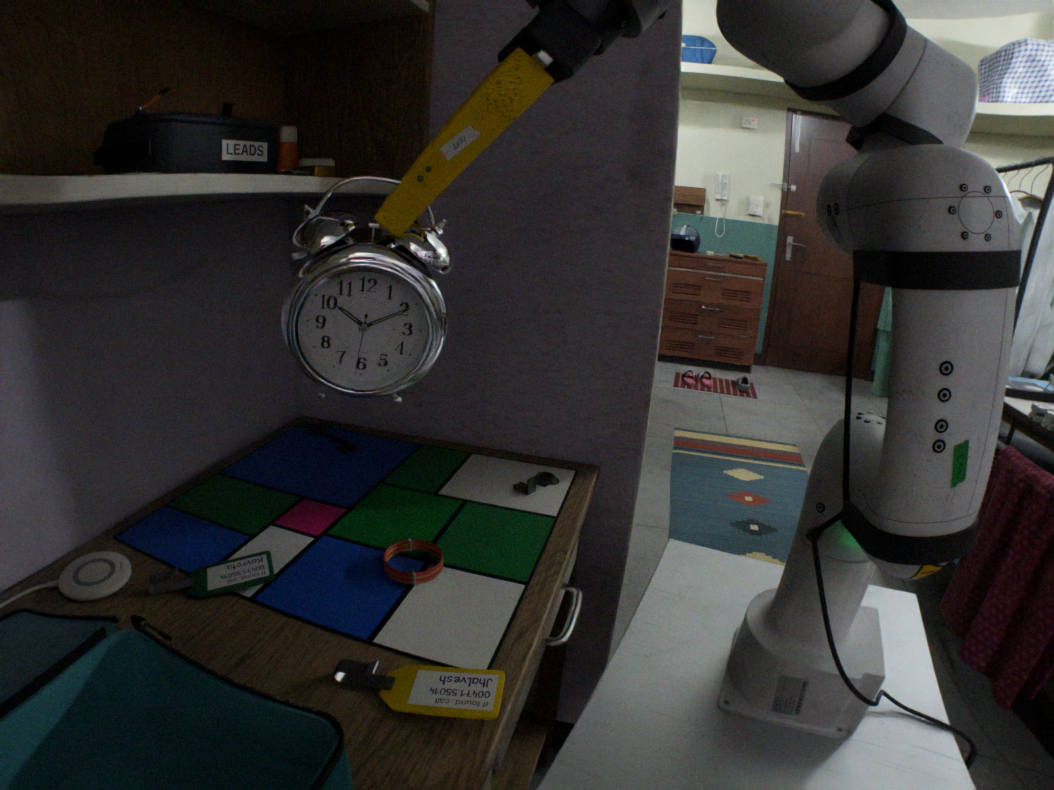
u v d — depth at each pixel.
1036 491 0.997
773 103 3.742
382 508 0.714
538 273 0.814
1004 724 1.056
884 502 0.289
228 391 0.828
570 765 0.399
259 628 0.482
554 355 0.845
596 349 0.824
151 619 0.464
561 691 1.049
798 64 0.306
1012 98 2.845
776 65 0.320
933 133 0.290
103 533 0.584
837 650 0.416
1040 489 0.986
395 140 0.783
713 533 1.986
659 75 0.680
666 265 0.762
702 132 3.980
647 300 0.781
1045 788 0.932
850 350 0.334
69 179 0.284
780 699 0.422
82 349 0.552
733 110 3.854
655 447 2.740
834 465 0.380
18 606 0.439
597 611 0.963
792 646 0.427
